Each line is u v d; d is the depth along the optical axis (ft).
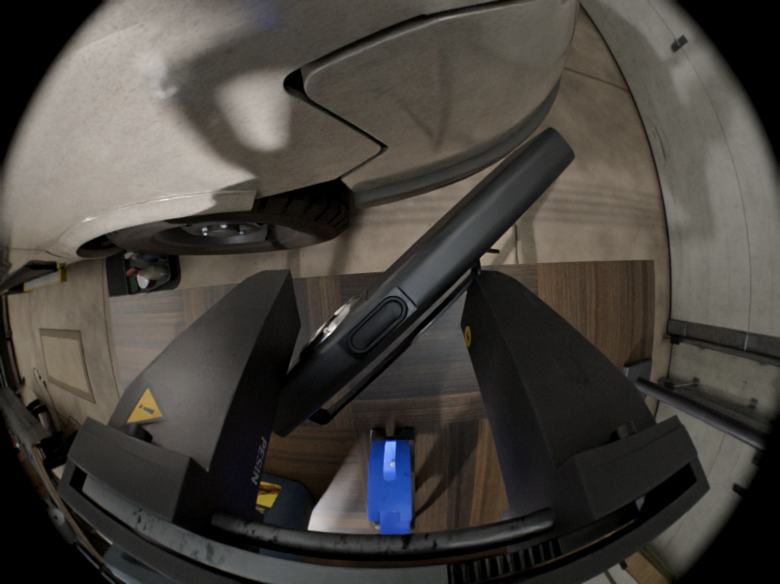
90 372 4.015
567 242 3.620
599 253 3.606
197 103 0.478
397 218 3.683
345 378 0.269
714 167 1.953
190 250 2.830
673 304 3.456
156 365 0.183
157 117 0.449
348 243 3.714
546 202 3.608
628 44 2.682
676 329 3.287
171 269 3.730
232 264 3.774
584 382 0.183
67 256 1.382
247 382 0.195
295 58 0.467
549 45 0.704
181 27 0.243
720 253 2.201
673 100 2.320
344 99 0.679
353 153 1.042
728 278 2.053
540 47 0.688
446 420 1.005
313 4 0.330
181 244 2.605
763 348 1.205
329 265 3.732
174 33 0.247
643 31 2.053
